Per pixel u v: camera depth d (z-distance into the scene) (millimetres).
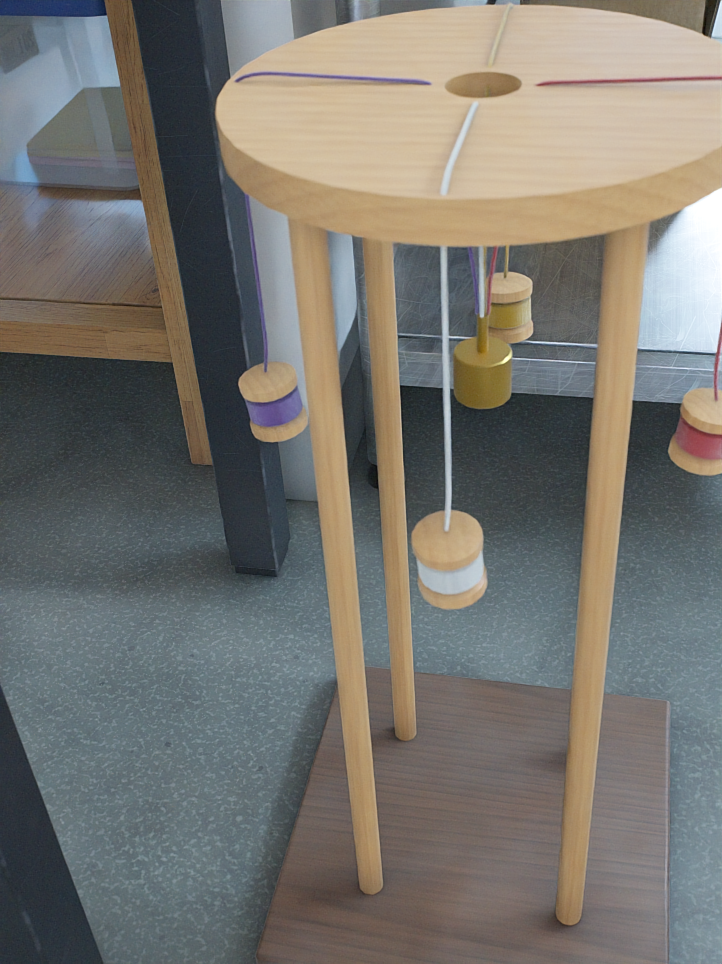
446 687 986
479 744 936
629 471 1239
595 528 588
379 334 711
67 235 1390
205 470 1287
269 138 505
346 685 701
